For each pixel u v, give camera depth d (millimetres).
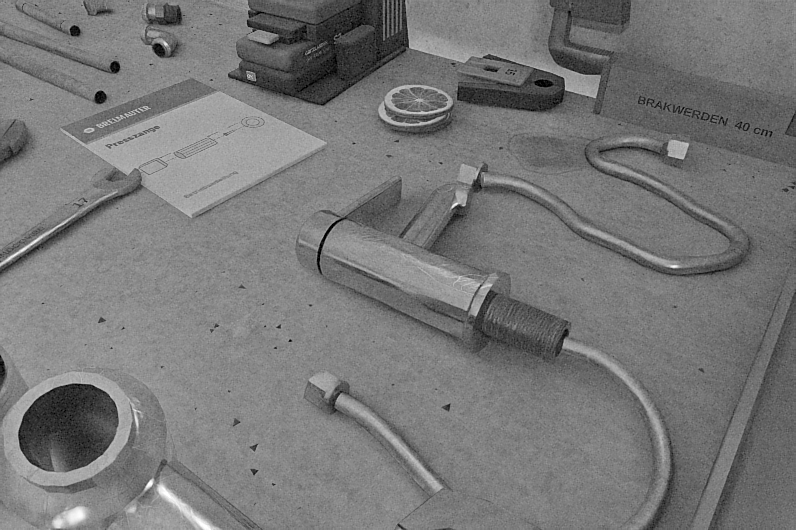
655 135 599
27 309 415
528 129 606
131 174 522
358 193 521
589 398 363
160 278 439
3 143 552
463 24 782
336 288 433
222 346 392
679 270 440
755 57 621
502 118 622
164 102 634
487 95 631
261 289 432
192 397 362
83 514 226
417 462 320
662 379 375
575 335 401
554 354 353
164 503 240
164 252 461
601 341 397
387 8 679
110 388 234
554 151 575
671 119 592
